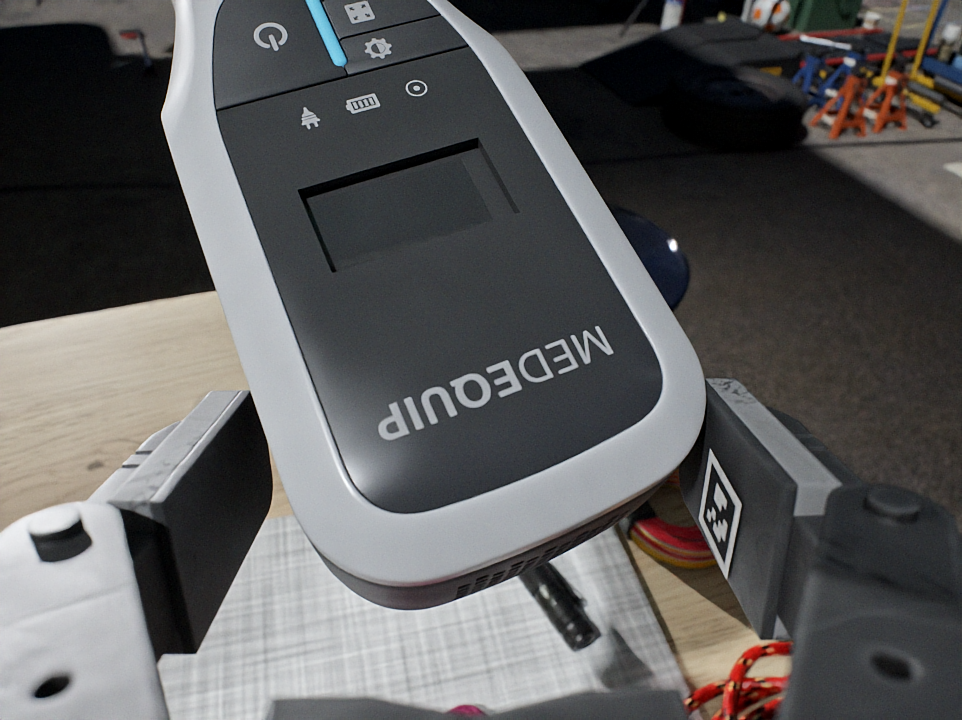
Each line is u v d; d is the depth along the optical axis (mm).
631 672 313
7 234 2190
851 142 2934
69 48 3605
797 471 79
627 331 100
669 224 2346
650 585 349
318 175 107
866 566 61
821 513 78
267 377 95
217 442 93
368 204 108
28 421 422
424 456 90
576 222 107
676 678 312
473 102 115
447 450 91
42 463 397
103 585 61
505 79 119
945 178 2699
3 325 1841
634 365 98
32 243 2153
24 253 2109
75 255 2107
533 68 3514
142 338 485
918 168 2760
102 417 426
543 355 97
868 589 51
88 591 60
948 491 1499
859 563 61
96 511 73
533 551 95
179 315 505
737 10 4543
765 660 321
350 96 114
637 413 95
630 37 3983
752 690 299
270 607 332
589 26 4127
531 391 95
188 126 111
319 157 108
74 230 2217
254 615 329
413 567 87
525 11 4340
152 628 76
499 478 90
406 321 98
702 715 301
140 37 3694
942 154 2876
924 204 2523
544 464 91
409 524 86
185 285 2001
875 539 65
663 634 329
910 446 1598
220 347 480
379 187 109
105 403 435
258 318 98
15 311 1889
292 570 348
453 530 88
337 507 88
